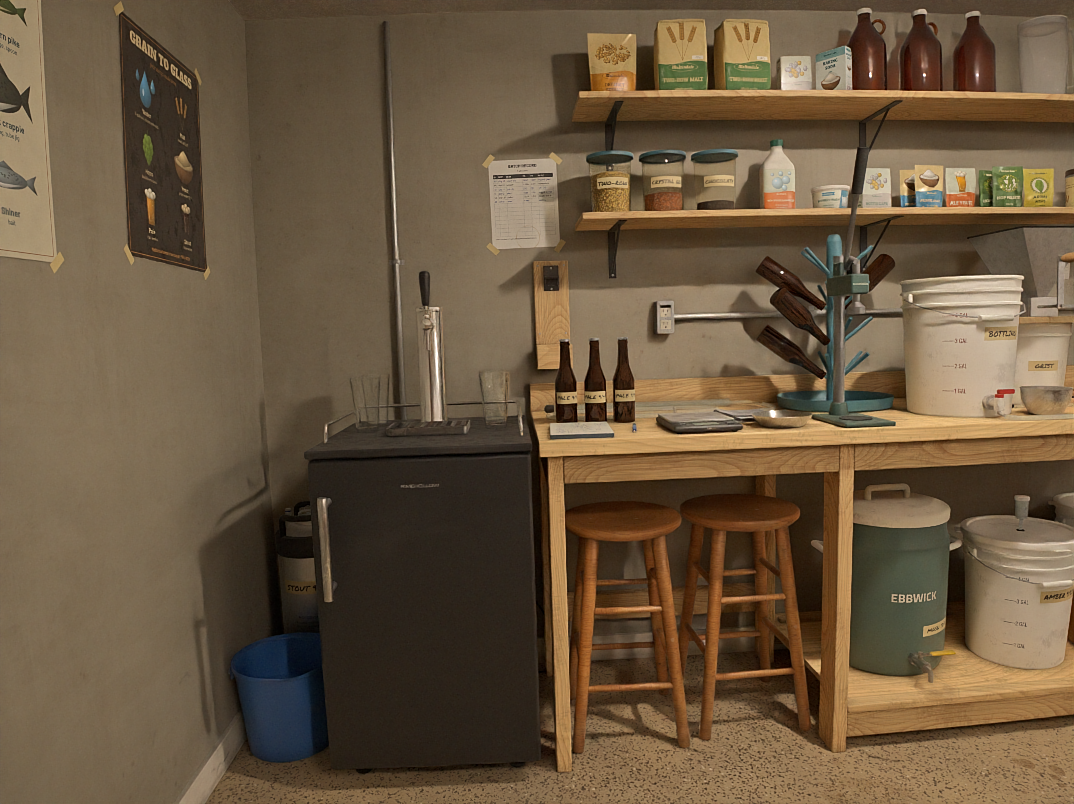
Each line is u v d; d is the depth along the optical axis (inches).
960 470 94.59
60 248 48.55
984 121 90.38
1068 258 74.14
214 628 71.88
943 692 72.12
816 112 85.35
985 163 90.90
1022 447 68.85
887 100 80.82
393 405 85.70
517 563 65.97
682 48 80.74
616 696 84.81
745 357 91.99
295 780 69.66
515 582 66.13
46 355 46.73
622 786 67.49
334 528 65.00
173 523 64.18
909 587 74.43
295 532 83.73
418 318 77.04
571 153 88.77
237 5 81.70
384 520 65.11
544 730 77.91
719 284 91.00
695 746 73.67
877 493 82.86
